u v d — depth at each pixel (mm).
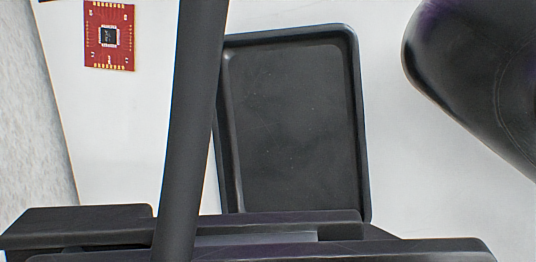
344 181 440
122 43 451
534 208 424
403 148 432
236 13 437
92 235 142
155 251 103
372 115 432
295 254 129
